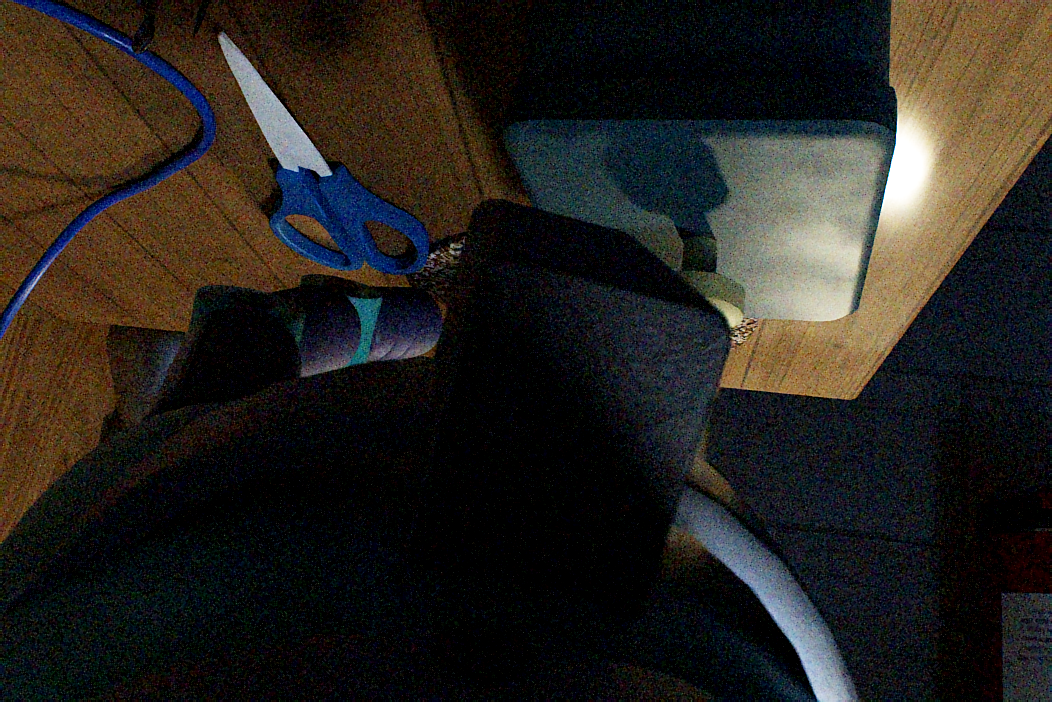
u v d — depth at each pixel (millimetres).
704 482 67
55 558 63
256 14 243
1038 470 1121
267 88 265
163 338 622
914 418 1153
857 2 191
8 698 56
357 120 284
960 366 1169
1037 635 918
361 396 65
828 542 1114
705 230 225
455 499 54
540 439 54
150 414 95
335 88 269
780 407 1172
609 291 52
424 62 252
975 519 1108
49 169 343
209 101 285
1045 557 937
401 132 287
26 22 260
